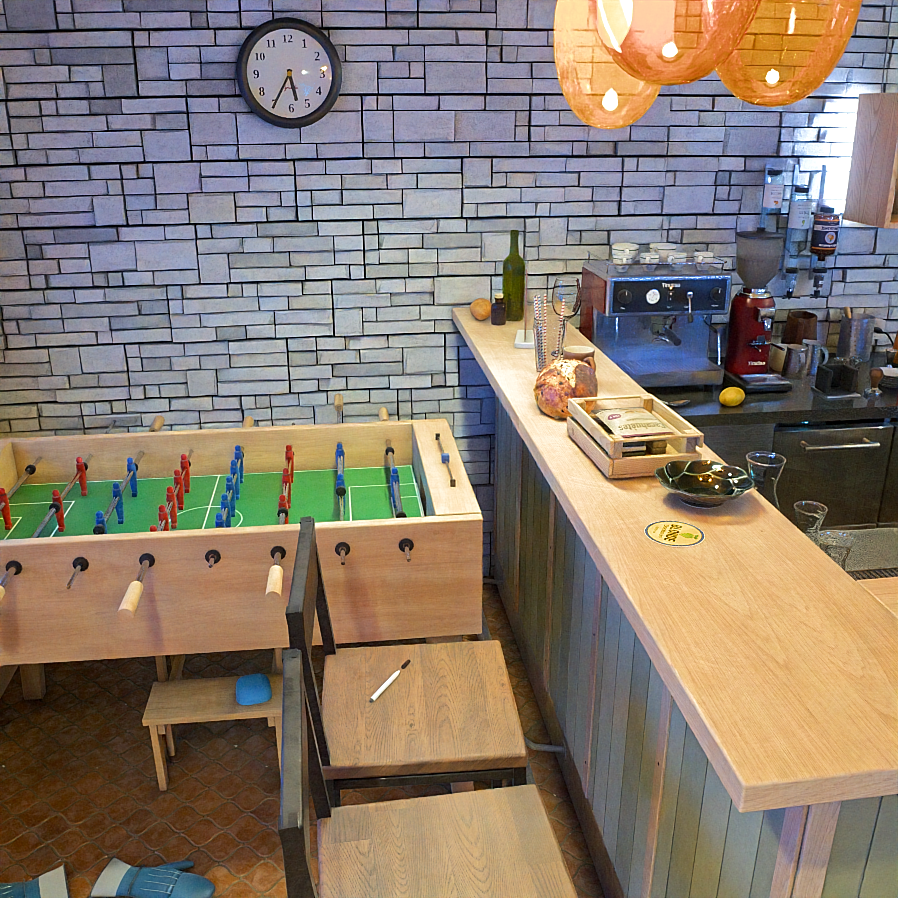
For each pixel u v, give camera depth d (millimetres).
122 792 2489
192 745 2678
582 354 2244
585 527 1532
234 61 2858
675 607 1277
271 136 2952
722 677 1117
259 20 2825
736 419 2794
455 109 2992
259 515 2470
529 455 2807
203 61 2853
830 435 2902
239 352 3192
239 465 2599
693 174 3179
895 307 3456
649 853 1772
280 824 968
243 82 2836
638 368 3062
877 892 1210
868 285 3409
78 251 3002
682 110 3114
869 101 3038
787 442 2890
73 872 2215
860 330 3308
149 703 2468
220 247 3056
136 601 1867
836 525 3039
